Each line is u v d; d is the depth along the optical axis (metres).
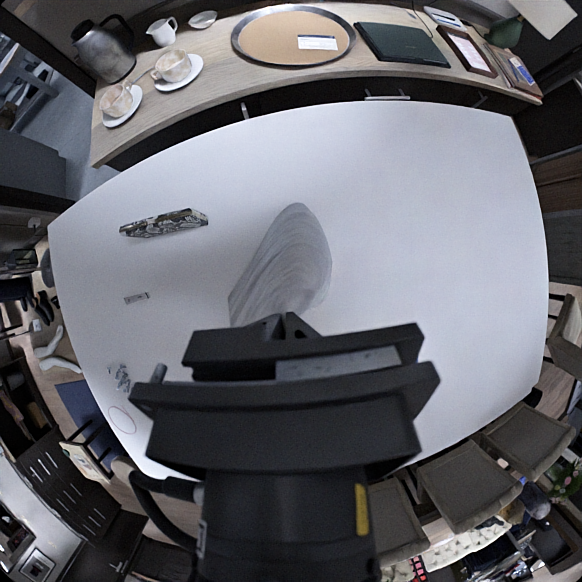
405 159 0.472
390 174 0.477
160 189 0.472
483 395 0.563
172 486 0.059
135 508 1.662
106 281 0.496
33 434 1.150
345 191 0.482
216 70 0.387
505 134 0.453
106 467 1.544
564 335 0.923
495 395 0.567
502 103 0.499
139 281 0.498
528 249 0.504
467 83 0.406
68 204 1.113
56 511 0.692
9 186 0.593
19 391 1.267
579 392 1.519
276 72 0.393
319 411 0.056
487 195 0.483
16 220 0.727
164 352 0.522
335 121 0.459
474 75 0.380
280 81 0.403
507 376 0.559
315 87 0.472
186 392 0.061
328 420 0.054
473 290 0.516
